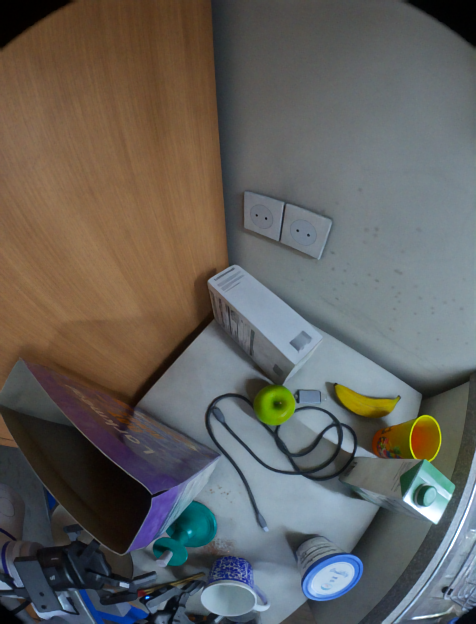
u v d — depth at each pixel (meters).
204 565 0.210
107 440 0.109
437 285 0.221
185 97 0.155
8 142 0.052
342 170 0.208
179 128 0.186
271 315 0.318
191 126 0.196
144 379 0.443
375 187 0.196
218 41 0.104
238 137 0.248
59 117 0.076
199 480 0.175
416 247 0.212
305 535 0.240
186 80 0.134
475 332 0.203
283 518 0.264
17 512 0.122
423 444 0.237
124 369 0.366
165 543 0.163
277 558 0.217
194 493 0.181
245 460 0.326
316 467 0.311
